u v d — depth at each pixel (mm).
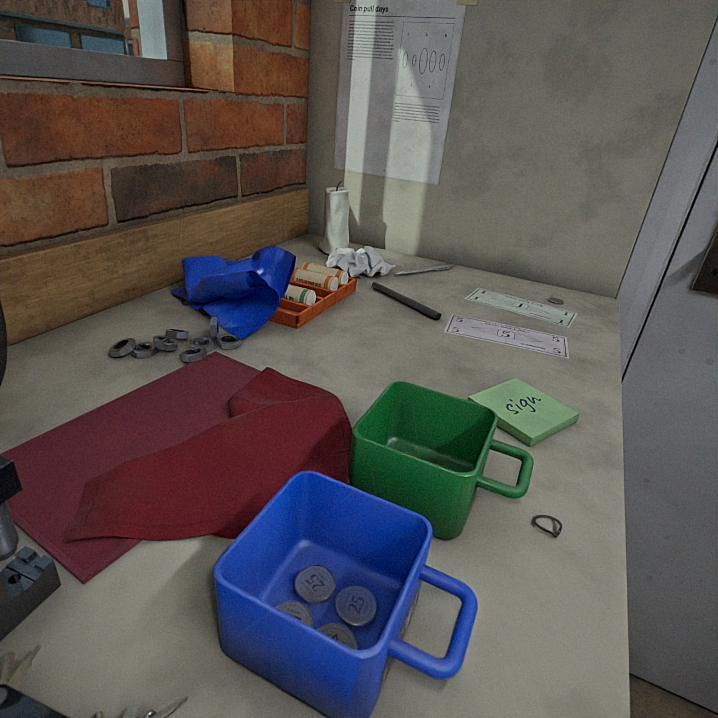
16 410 418
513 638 274
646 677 1131
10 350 504
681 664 1075
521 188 815
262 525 262
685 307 794
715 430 849
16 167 489
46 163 515
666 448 899
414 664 212
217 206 762
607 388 535
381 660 209
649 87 690
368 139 894
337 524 299
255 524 254
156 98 615
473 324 658
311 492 297
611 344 639
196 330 578
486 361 568
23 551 273
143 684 238
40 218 525
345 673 205
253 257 683
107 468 360
